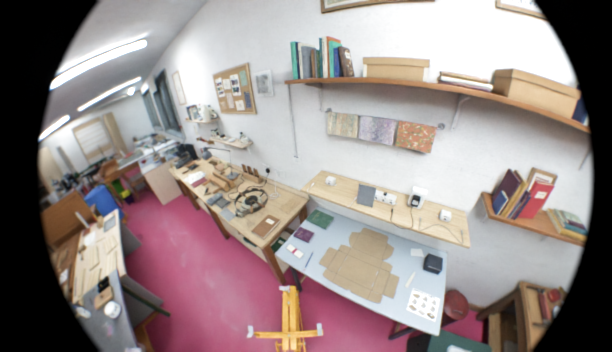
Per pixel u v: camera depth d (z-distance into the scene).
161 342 0.973
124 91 3.498
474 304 1.103
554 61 0.274
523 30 0.311
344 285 0.980
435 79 0.664
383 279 0.983
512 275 0.774
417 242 1.196
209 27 1.263
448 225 0.799
